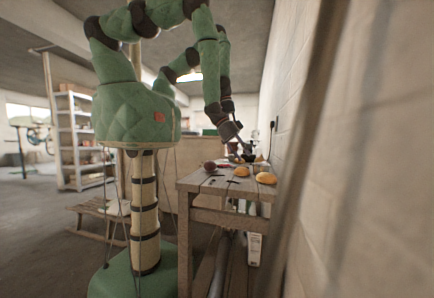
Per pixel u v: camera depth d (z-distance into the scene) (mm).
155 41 1862
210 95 544
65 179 2450
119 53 563
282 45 762
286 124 562
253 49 1970
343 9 136
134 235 750
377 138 151
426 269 104
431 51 109
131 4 449
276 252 180
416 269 110
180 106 4381
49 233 1342
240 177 596
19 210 1732
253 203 1201
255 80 2981
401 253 121
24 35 1817
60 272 963
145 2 453
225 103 681
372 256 148
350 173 188
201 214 511
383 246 137
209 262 830
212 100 552
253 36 1724
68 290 852
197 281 717
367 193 159
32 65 2600
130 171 1847
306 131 156
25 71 2855
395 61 136
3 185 2555
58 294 829
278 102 777
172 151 1639
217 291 589
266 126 1368
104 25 480
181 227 528
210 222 504
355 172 179
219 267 697
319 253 254
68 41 1486
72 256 1093
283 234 175
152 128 610
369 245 153
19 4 1153
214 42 474
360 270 162
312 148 159
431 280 101
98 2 1342
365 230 159
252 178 586
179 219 527
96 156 2749
